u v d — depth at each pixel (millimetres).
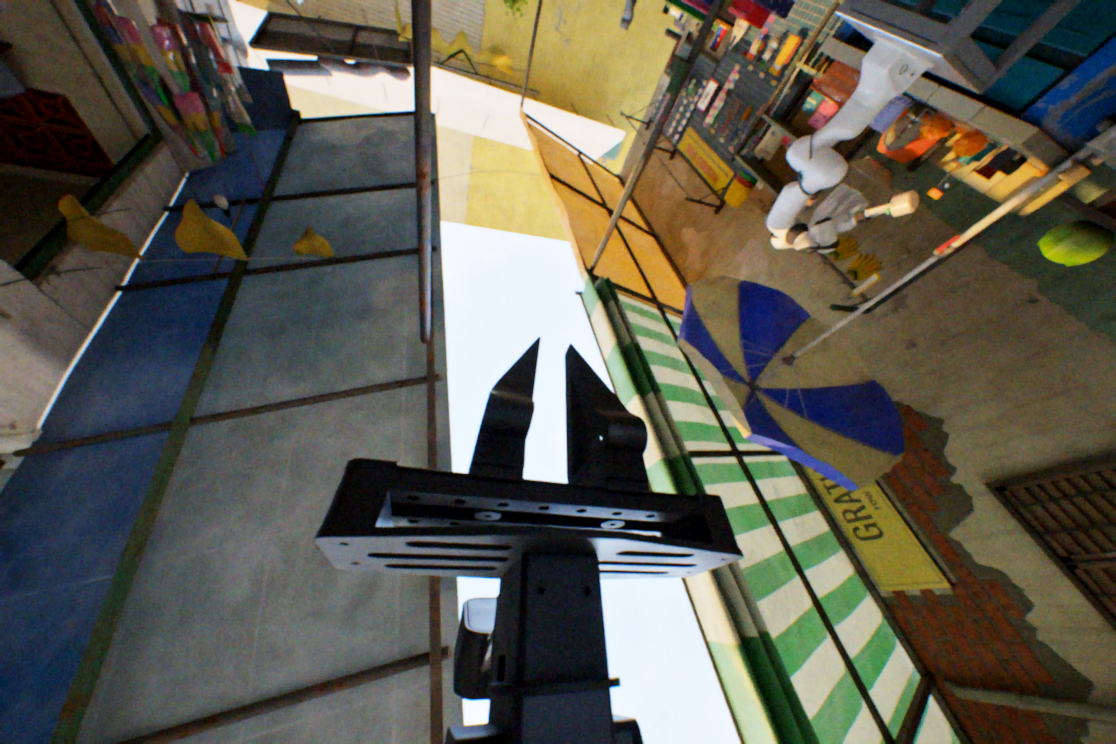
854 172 2571
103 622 1187
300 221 2339
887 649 2165
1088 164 1308
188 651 1174
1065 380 1730
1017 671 1876
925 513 2218
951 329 2104
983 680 1992
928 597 2207
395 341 1864
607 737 87
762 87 3215
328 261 2171
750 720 1110
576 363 180
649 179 4914
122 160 2162
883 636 2218
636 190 5218
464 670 145
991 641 1962
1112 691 1618
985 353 1977
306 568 1296
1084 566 1671
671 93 1748
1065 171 1293
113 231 1801
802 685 1532
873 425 2181
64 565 1295
